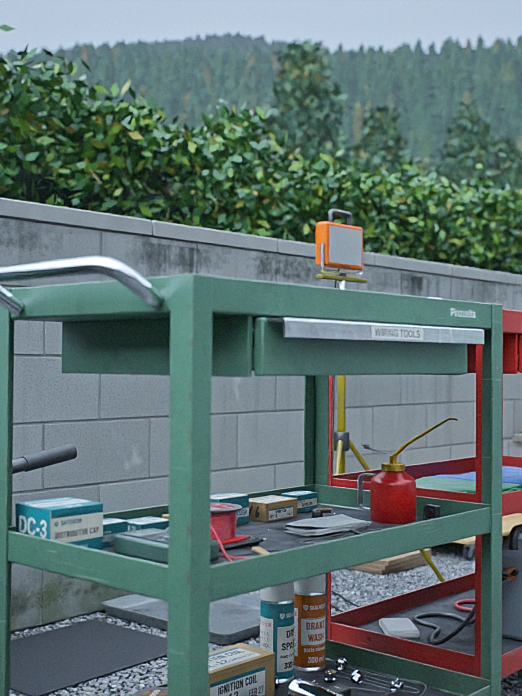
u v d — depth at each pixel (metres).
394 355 1.466
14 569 2.696
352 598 3.115
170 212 5.159
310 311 1.328
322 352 1.337
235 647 1.776
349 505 1.928
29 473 2.734
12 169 4.283
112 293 1.266
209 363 1.178
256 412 3.440
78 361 1.489
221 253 3.308
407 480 1.755
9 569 1.459
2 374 1.428
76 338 1.494
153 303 1.189
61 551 1.330
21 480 2.714
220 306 1.199
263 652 1.747
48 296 1.361
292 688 1.674
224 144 5.369
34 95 4.597
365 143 36.587
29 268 1.246
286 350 1.281
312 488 1.985
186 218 5.115
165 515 1.654
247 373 1.250
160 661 2.443
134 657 2.459
